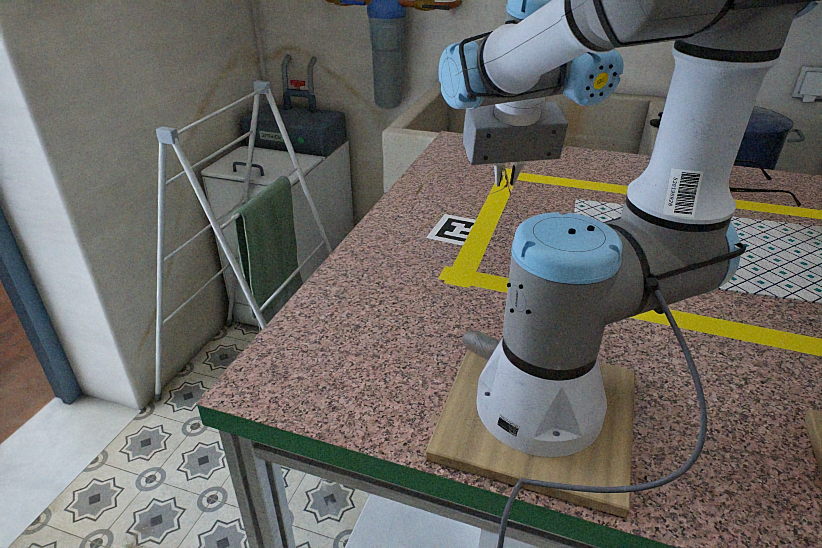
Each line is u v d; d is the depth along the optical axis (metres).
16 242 1.567
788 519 0.508
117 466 1.644
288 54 2.021
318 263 2.069
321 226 1.773
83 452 1.685
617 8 0.371
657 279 0.490
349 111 2.090
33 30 1.267
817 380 0.652
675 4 0.360
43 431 1.751
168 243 1.800
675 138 0.471
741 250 0.524
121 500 1.553
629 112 1.740
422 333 0.721
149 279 1.748
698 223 0.483
